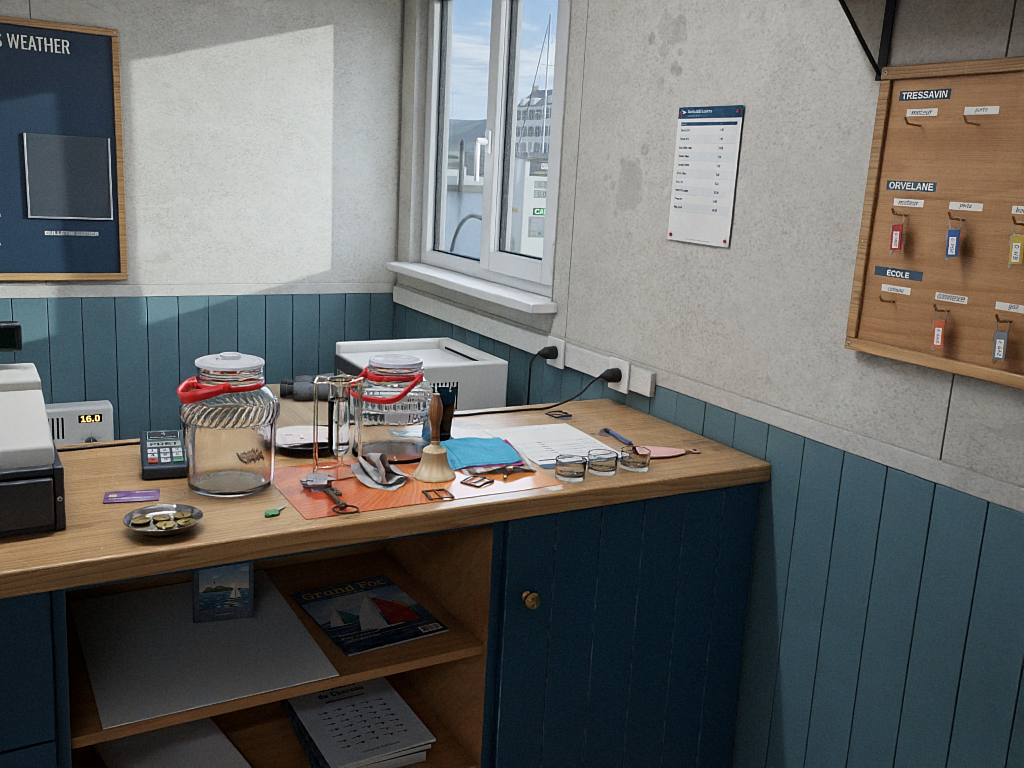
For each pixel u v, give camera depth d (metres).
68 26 2.967
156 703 1.565
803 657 1.981
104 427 3.185
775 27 1.951
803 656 1.981
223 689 1.614
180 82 3.182
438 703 2.011
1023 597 1.562
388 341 2.986
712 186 2.128
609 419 2.311
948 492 1.666
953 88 1.593
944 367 1.627
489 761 1.865
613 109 2.436
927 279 1.654
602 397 2.546
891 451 1.760
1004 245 1.532
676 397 2.283
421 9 3.399
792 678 2.012
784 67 1.936
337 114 3.459
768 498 2.039
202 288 3.351
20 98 2.952
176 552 1.436
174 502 1.615
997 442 1.587
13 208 3.004
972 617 1.642
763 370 2.034
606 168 2.476
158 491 1.655
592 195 2.537
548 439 2.104
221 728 1.940
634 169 2.375
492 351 3.061
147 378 3.327
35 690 1.395
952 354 1.621
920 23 1.666
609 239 2.483
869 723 1.846
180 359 3.367
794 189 1.930
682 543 1.968
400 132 3.597
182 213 3.271
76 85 3.017
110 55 3.046
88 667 1.661
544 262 2.798
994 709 1.619
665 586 1.970
